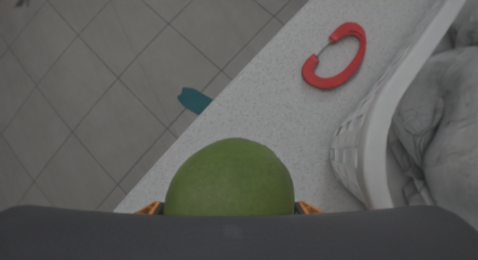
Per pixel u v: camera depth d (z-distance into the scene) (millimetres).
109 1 1355
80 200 1246
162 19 1324
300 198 331
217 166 132
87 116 1290
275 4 1305
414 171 294
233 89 350
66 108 1300
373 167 119
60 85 1316
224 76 1278
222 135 344
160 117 1271
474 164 207
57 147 1281
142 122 1272
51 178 1265
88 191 1249
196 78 1282
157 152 1254
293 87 347
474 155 206
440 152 232
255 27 1296
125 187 1243
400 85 122
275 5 1304
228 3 1316
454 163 221
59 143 1283
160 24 1322
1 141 1303
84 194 1248
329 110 341
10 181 1275
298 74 348
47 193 1257
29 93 1322
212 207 123
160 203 147
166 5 1332
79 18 1352
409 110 257
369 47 348
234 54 1286
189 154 344
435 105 252
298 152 338
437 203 268
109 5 1351
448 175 230
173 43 1307
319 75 347
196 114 1265
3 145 1299
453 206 250
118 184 1247
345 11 354
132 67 1305
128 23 1332
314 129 340
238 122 345
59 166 1270
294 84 347
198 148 344
